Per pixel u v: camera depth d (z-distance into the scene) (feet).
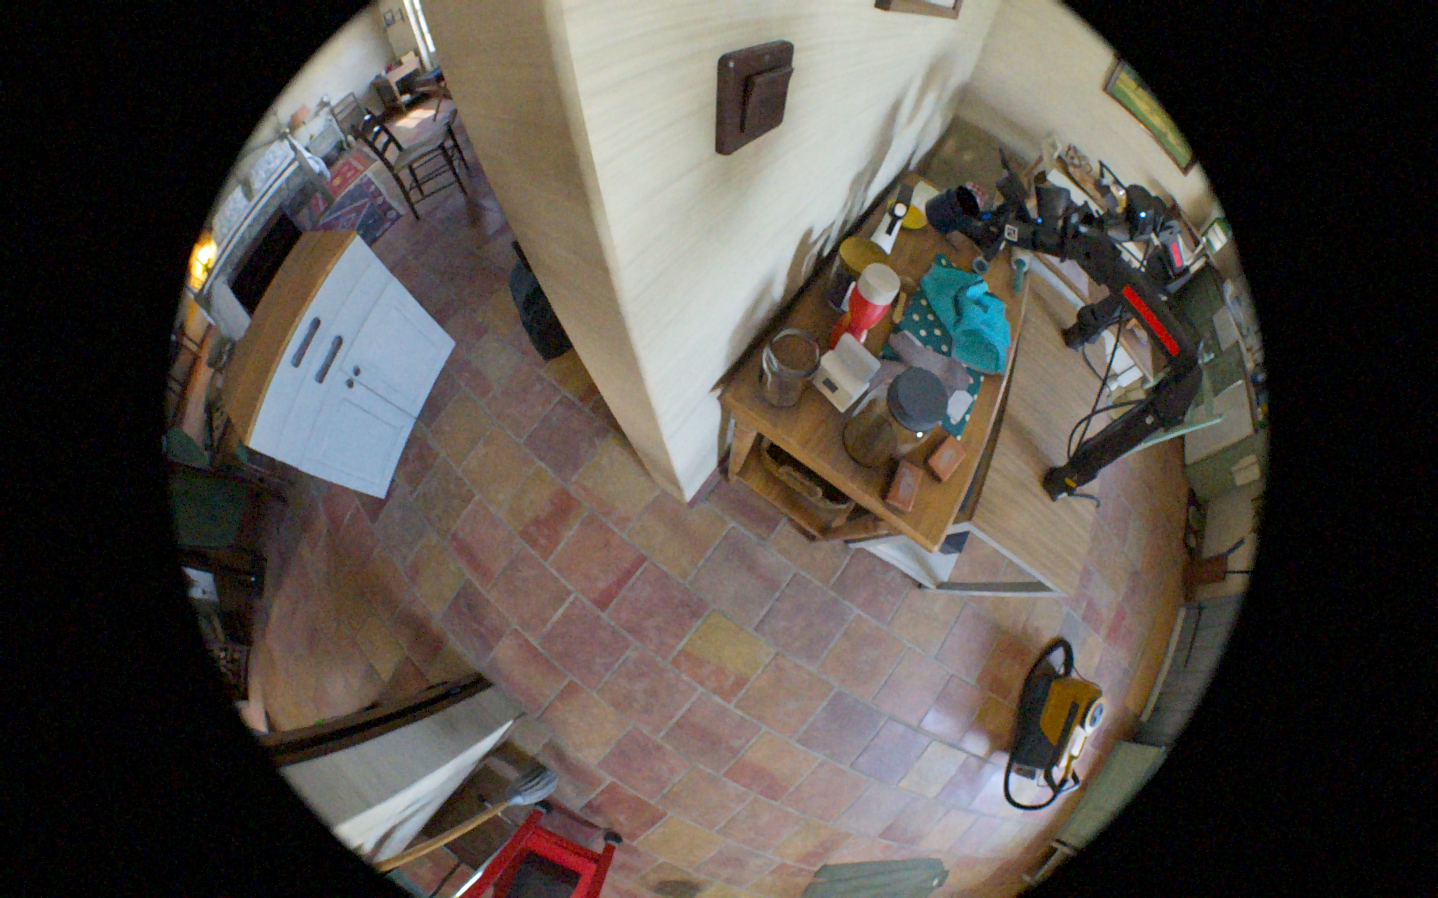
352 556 3.842
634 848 2.844
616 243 0.721
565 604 3.910
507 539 4.099
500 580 3.942
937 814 2.911
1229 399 2.951
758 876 2.687
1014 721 3.329
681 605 3.957
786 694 3.651
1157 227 0.873
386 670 3.375
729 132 0.687
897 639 3.836
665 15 0.354
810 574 4.084
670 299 1.068
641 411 1.758
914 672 3.695
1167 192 1.578
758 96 0.625
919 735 3.406
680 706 3.589
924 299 2.239
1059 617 3.793
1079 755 2.026
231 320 2.701
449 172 6.442
